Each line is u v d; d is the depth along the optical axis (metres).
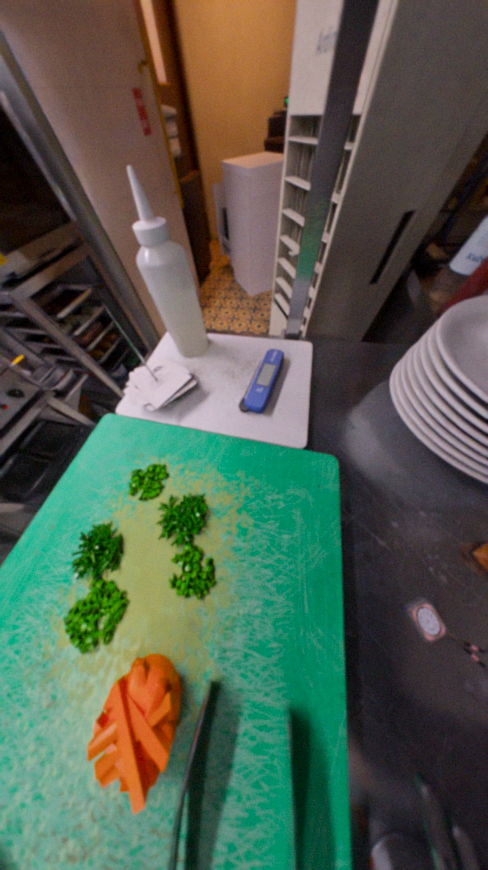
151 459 0.274
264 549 0.209
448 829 0.084
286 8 1.578
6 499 0.993
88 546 0.217
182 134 2.073
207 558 0.206
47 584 0.209
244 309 1.974
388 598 0.195
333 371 0.356
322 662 0.164
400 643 0.179
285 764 0.141
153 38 1.574
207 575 0.200
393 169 0.378
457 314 0.239
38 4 0.632
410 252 0.530
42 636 0.188
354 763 0.149
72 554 0.214
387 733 0.155
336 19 0.319
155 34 1.585
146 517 0.234
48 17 0.659
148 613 0.189
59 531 0.235
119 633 0.183
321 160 0.204
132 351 1.536
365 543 0.220
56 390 0.968
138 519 0.234
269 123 1.781
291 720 0.150
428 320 0.506
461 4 0.257
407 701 0.162
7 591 0.209
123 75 0.929
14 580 0.213
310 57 0.383
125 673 0.170
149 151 1.146
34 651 0.183
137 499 0.246
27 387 0.819
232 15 1.648
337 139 0.191
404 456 0.266
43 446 1.163
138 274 1.223
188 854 0.126
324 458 0.254
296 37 0.403
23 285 0.747
